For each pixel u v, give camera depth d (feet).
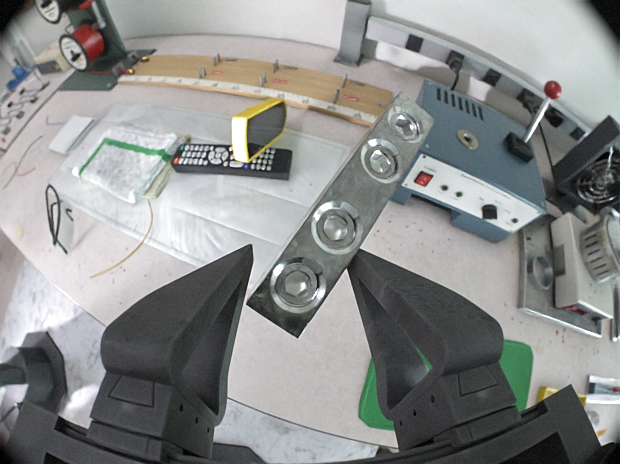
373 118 1.357
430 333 0.176
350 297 1.007
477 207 0.957
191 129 1.323
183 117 1.365
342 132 1.348
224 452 1.070
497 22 1.038
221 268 0.282
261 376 0.875
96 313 0.907
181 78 1.485
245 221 1.110
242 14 1.641
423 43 1.228
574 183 1.208
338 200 0.343
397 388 0.254
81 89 1.554
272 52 1.693
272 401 0.840
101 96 1.508
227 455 1.065
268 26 1.717
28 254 0.976
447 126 0.894
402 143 0.375
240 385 0.856
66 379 1.124
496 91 1.507
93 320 1.312
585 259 0.896
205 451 0.180
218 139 1.293
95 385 1.149
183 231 1.079
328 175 1.223
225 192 1.163
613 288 1.017
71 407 1.053
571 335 0.937
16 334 1.164
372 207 0.353
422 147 0.831
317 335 0.945
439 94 0.983
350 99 1.415
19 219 1.057
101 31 1.383
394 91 1.550
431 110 0.926
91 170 1.085
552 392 0.813
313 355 0.915
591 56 0.782
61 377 1.099
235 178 1.196
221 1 1.536
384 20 1.244
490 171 0.818
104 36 1.440
